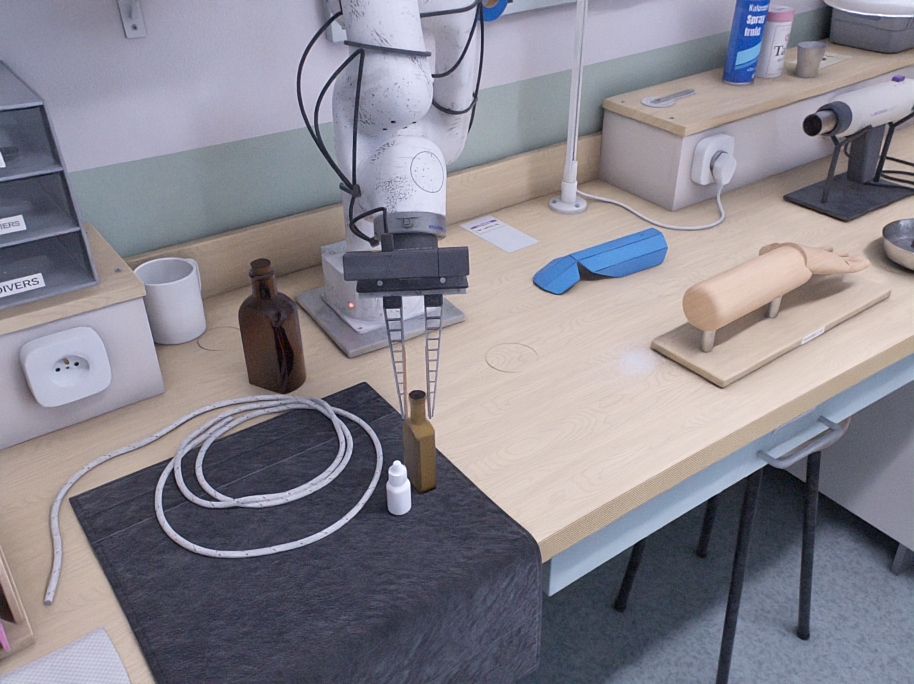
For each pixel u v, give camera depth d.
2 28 1.024
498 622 0.875
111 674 0.755
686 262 1.399
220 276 1.294
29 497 0.940
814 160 1.772
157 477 0.957
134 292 1.008
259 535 0.881
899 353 1.214
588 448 1.001
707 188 1.598
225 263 1.290
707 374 1.111
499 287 1.329
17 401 0.991
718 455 1.033
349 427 1.028
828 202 1.568
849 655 1.799
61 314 0.971
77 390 1.002
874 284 1.301
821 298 1.267
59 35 1.059
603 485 0.948
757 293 1.113
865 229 1.497
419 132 1.108
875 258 1.407
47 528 0.901
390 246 0.838
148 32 1.113
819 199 1.580
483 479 0.955
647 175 1.590
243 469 0.965
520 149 1.573
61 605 0.819
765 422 1.068
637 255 1.358
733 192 1.640
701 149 1.516
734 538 2.058
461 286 0.893
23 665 0.768
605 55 1.600
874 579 1.966
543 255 1.422
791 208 1.575
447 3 0.982
